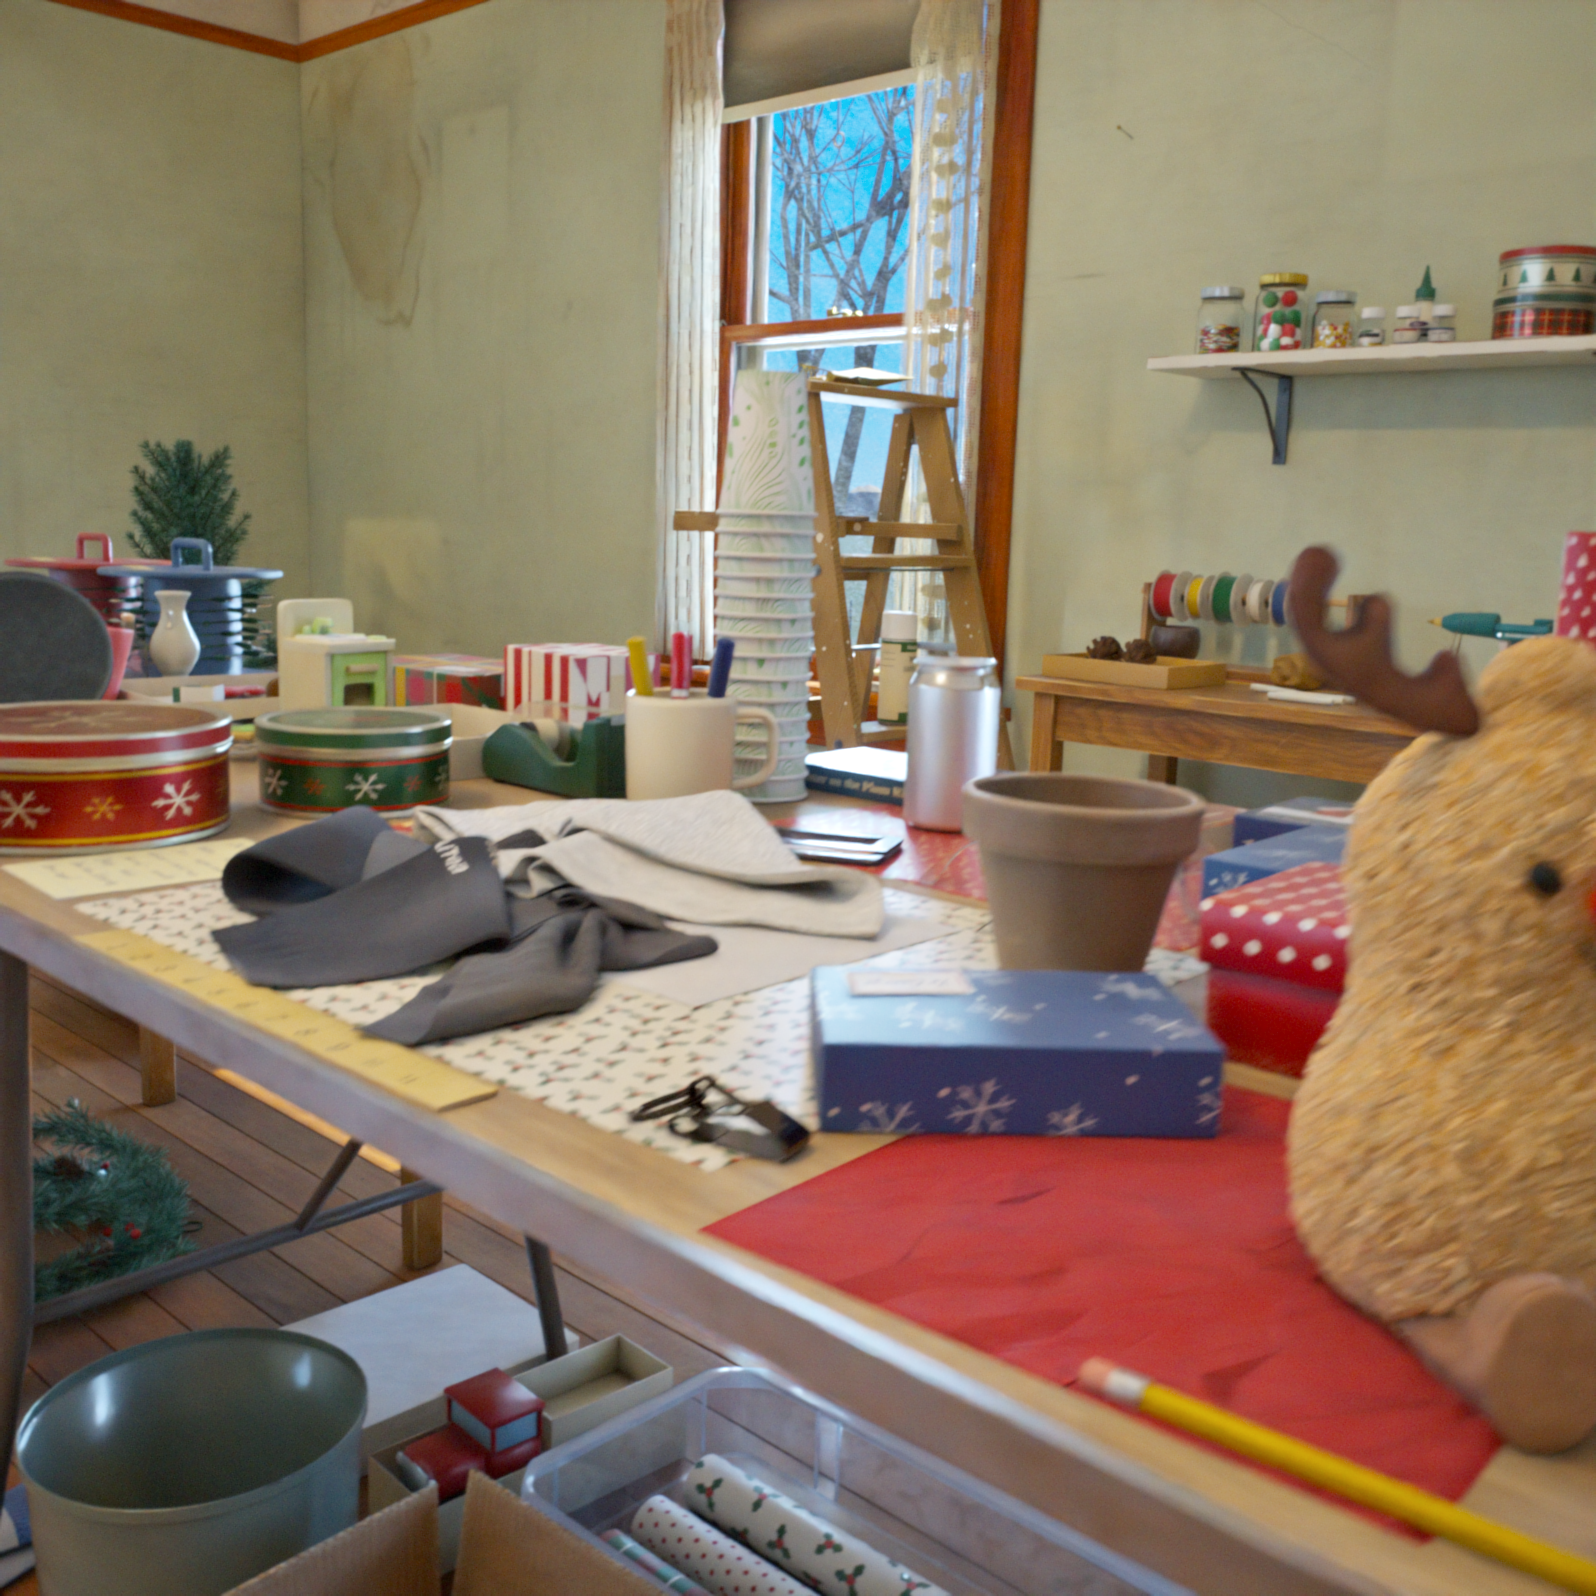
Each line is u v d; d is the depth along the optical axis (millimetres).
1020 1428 400
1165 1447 394
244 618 2115
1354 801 2709
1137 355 2909
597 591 4043
